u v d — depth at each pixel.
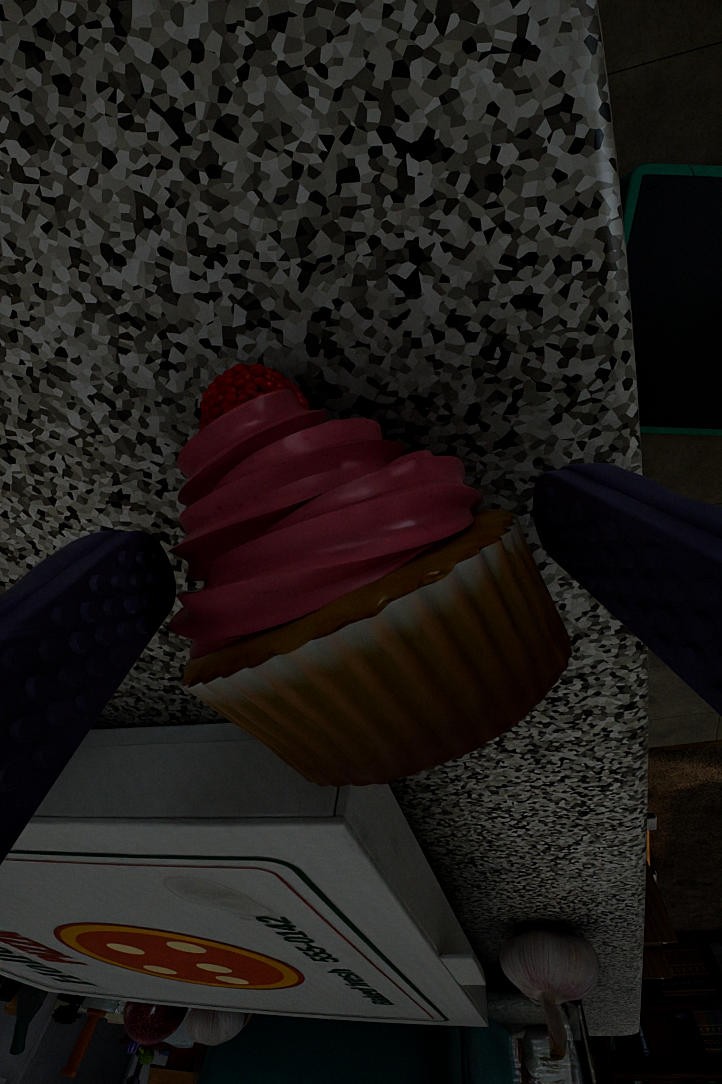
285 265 0.080
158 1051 2.973
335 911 0.156
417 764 0.059
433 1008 0.258
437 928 0.198
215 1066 0.359
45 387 0.096
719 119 0.652
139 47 0.063
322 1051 0.351
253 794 0.128
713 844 2.013
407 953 0.186
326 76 0.065
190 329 0.088
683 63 0.617
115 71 0.065
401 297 0.082
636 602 0.051
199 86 0.066
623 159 0.693
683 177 0.530
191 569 0.071
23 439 0.104
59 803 0.138
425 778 0.177
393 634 0.052
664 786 1.741
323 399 0.094
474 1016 0.270
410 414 0.095
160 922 0.185
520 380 0.090
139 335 0.089
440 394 0.092
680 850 2.065
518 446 0.097
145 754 0.150
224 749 0.146
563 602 0.121
